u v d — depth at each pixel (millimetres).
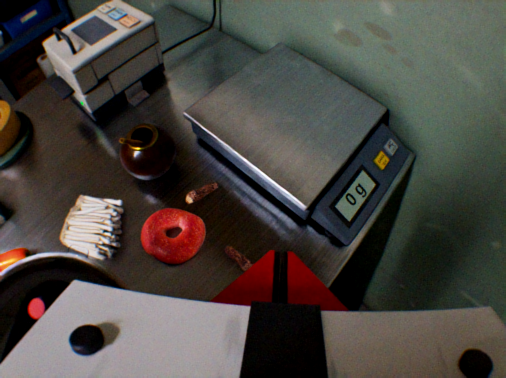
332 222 445
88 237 418
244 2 610
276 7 565
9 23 1146
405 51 446
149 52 561
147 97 601
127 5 537
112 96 556
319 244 471
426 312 54
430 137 520
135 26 500
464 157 489
